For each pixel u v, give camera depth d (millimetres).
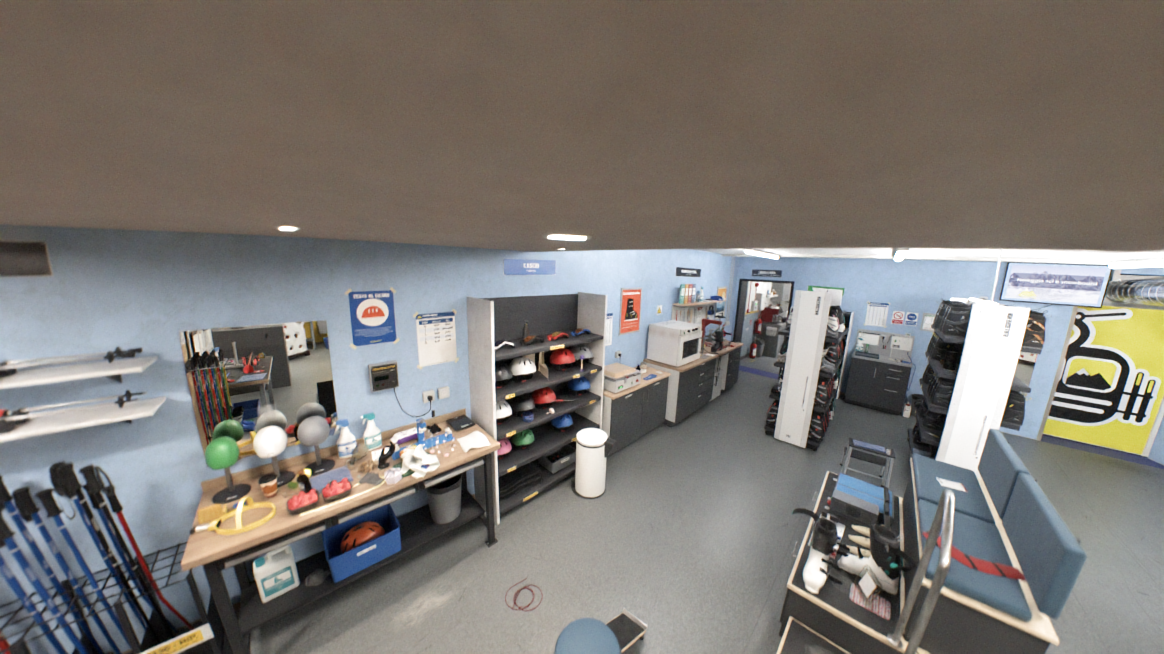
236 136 312
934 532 1262
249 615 1534
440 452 2075
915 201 492
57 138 283
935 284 4709
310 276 1829
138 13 139
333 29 166
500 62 201
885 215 618
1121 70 152
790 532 2580
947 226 682
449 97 246
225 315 1574
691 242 1451
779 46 174
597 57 194
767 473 3395
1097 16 122
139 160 370
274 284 1711
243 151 358
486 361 2415
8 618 1104
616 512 2791
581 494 2974
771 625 1838
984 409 2724
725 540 2503
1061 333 3792
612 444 2908
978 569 1299
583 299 3420
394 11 155
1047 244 814
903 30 151
